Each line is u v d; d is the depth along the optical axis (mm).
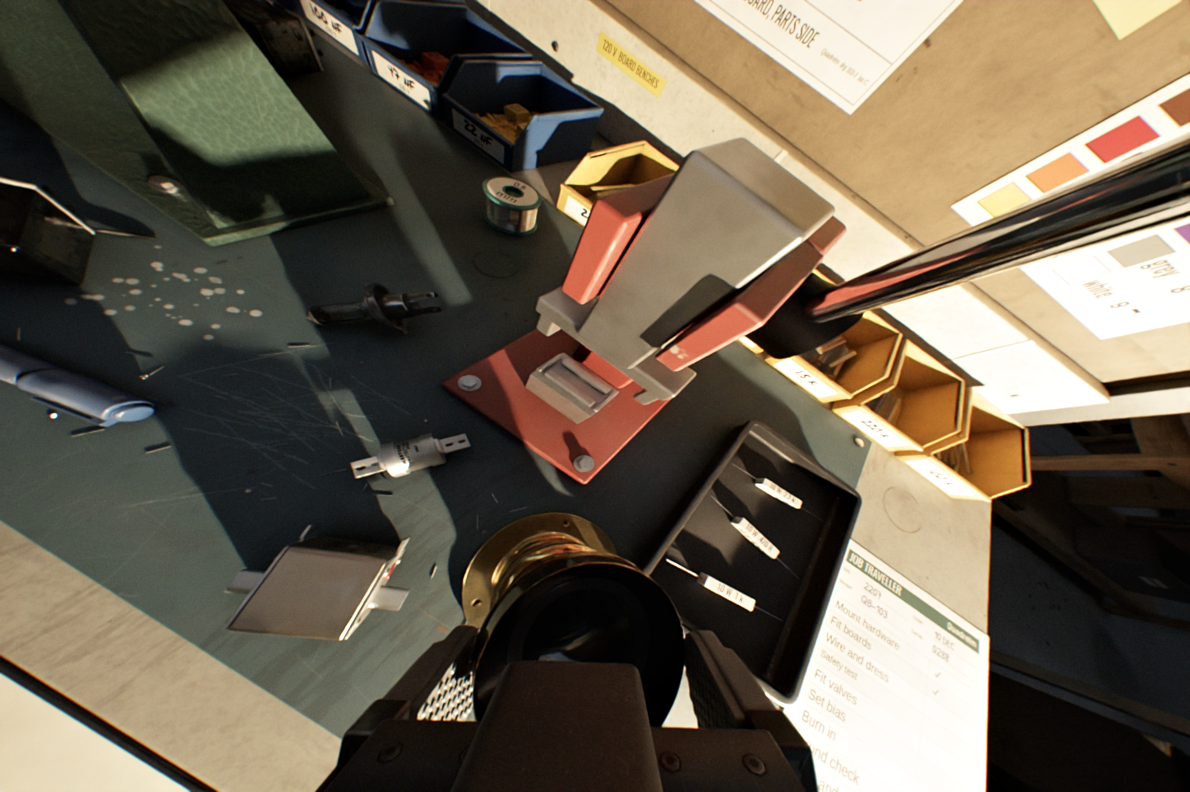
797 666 207
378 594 156
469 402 215
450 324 246
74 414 150
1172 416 1160
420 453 178
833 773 207
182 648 141
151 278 193
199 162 178
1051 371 365
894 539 312
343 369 208
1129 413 366
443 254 270
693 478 261
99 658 133
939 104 281
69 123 207
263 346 198
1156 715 708
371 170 282
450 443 211
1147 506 1633
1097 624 1739
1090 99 242
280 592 137
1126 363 347
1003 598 1578
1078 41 228
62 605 136
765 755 63
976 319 365
